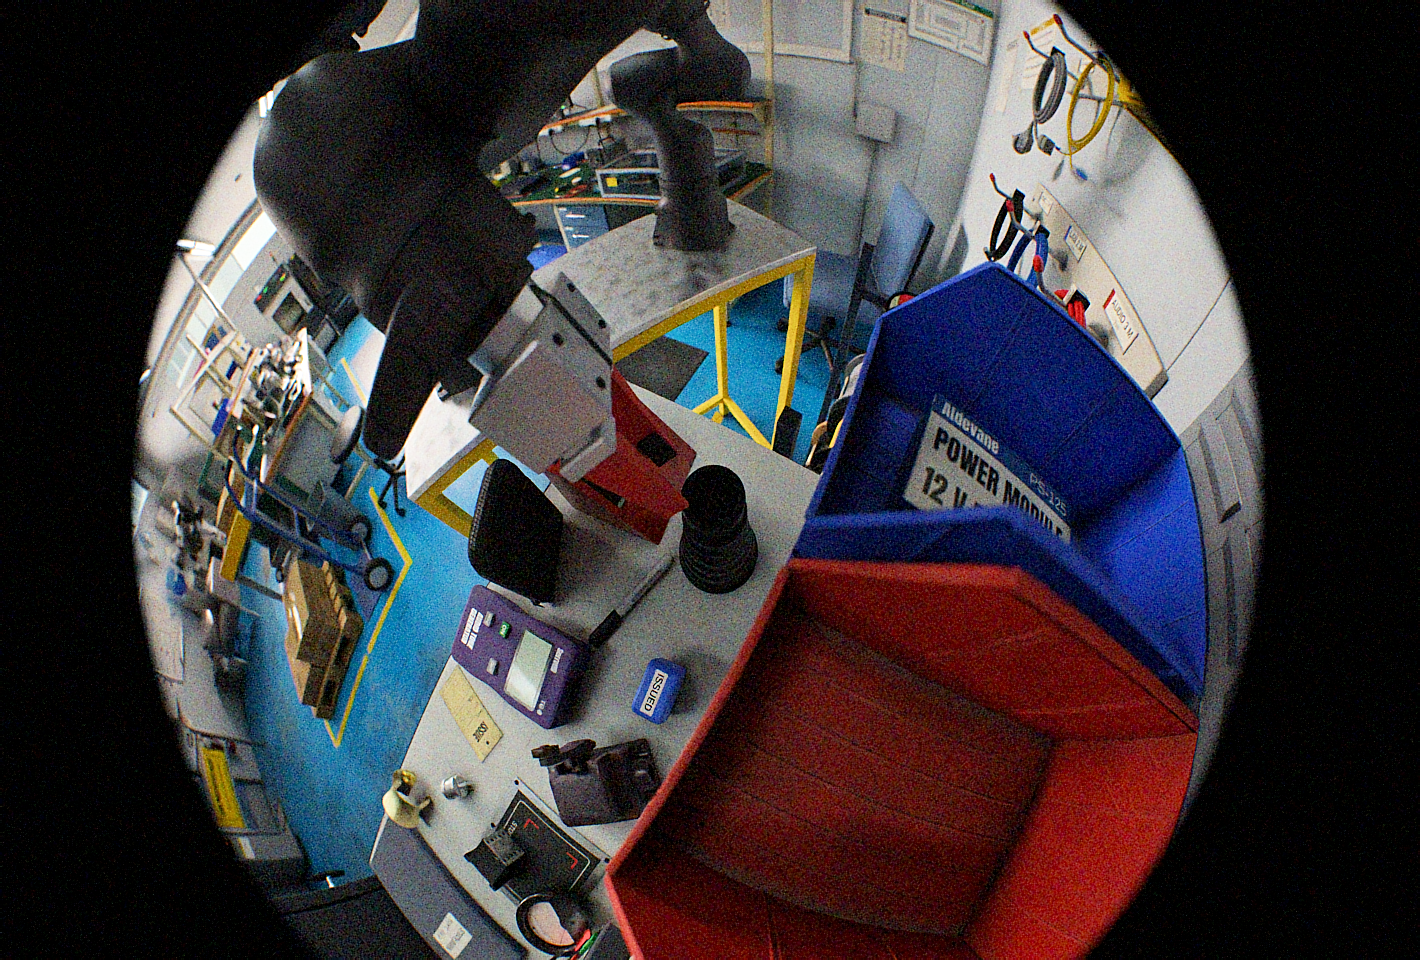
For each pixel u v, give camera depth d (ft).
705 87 1.111
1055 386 0.407
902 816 0.391
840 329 5.812
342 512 4.344
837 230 5.192
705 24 0.763
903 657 0.462
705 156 1.506
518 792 0.984
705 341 5.881
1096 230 0.443
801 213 5.308
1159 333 0.232
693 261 1.951
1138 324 0.300
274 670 3.666
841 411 2.584
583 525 1.438
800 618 0.569
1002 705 0.376
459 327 0.358
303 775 2.622
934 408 0.549
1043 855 0.190
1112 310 0.413
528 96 0.250
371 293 0.273
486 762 1.040
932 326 0.537
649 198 4.131
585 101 4.693
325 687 3.317
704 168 1.569
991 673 0.312
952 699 0.464
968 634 0.278
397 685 3.812
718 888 0.345
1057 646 0.183
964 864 0.304
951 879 0.296
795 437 1.506
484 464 5.308
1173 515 0.193
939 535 0.284
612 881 0.271
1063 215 0.631
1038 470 0.558
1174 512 0.191
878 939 0.247
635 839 0.305
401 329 0.305
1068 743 0.305
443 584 4.491
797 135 4.009
